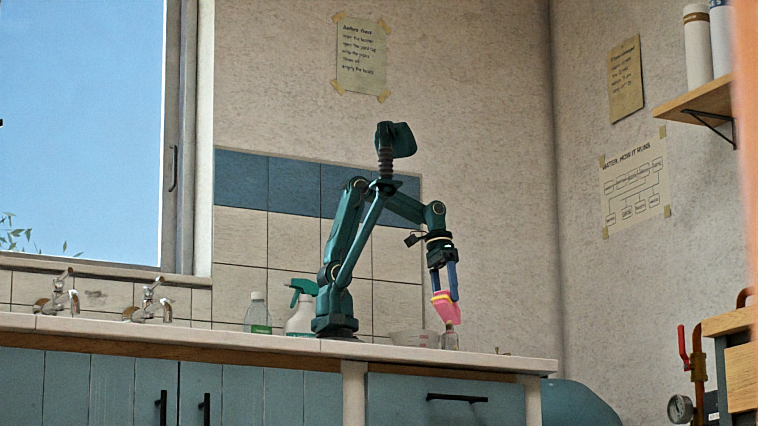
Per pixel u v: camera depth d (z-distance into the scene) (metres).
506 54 4.813
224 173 4.283
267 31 4.454
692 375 3.765
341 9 4.582
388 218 4.483
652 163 4.390
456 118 4.675
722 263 4.094
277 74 4.436
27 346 3.342
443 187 4.599
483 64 4.765
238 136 4.336
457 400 3.758
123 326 3.400
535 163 4.767
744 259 4.023
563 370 4.640
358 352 3.641
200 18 4.477
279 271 4.289
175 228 4.351
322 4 4.557
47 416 3.305
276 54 4.450
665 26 4.412
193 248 4.327
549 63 4.879
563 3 4.862
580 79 4.738
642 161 4.430
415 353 3.709
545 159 4.787
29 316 3.312
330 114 4.484
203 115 4.374
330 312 3.871
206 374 3.486
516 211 4.695
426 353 3.722
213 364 3.499
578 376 4.577
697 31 4.092
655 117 4.092
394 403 3.680
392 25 4.649
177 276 4.138
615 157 4.541
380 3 4.648
